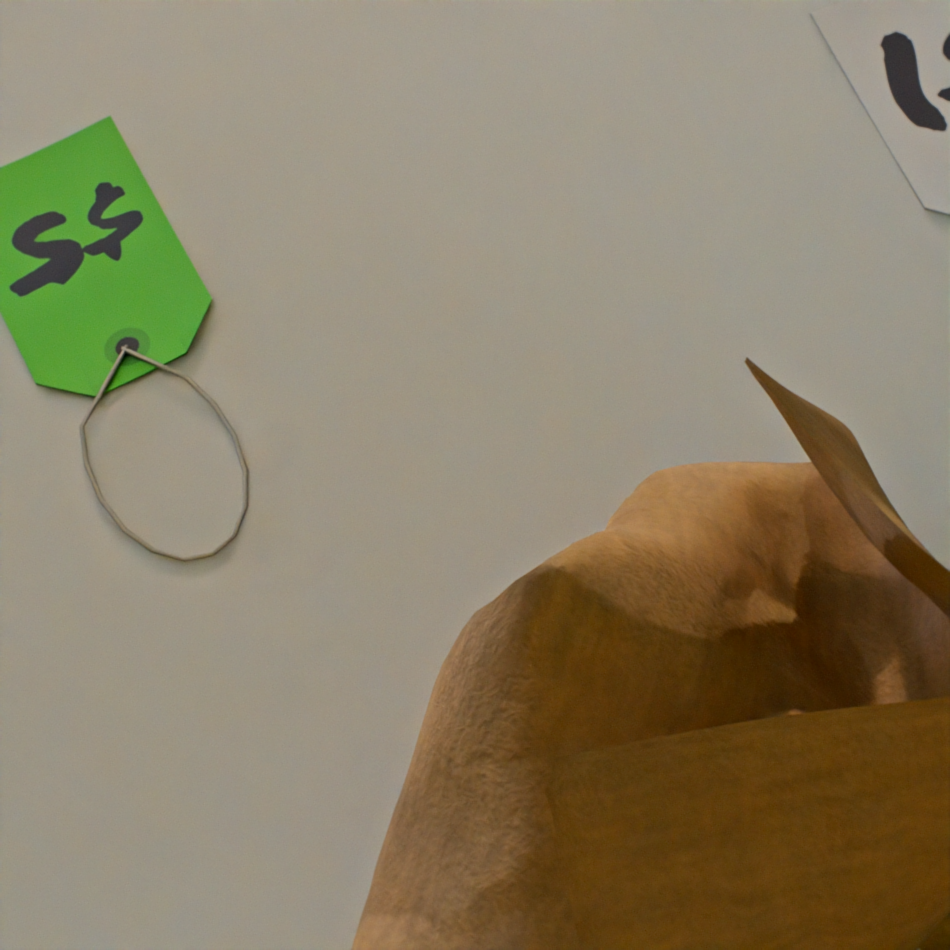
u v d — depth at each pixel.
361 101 0.457
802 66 0.448
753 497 0.395
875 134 0.439
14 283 0.445
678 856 0.339
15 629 0.411
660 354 0.422
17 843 0.392
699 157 0.441
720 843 0.339
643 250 0.433
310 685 0.399
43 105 0.465
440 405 0.422
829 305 0.423
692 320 0.425
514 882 0.353
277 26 0.468
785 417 0.359
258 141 0.455
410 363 0.427
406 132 0.452
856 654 0.380
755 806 0.339
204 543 0.414
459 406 0.422
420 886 0.362
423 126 0.452
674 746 0.337
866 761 0.337
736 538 0.380
